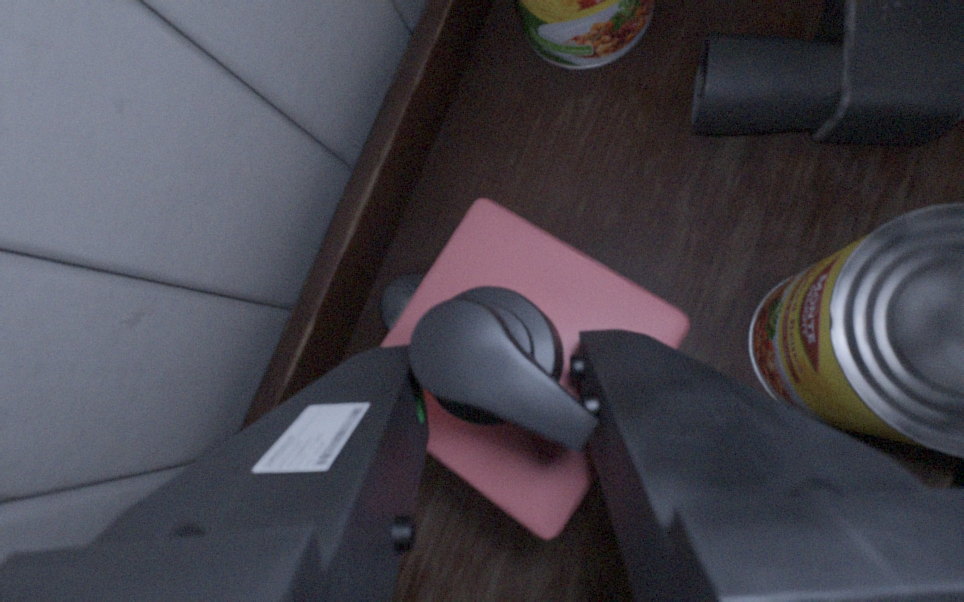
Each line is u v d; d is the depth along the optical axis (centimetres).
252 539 5.6
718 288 26.6
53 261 17.3
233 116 21.2
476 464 15.3
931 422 15.3
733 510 5.4
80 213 17.1
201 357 24.3
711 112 24.7
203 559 5.4
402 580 27.8
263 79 21.9
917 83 22.1
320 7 23.4
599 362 10.8
